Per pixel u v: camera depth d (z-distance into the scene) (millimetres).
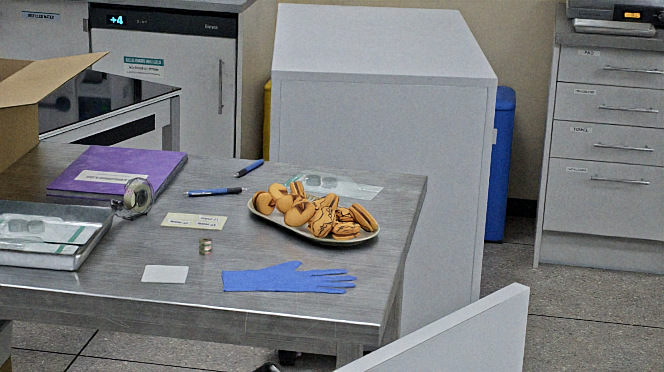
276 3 5230
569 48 4540
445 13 4458
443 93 3622
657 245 4773
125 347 4042
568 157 4659
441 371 1518
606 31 4479
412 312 3829
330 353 2196
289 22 4206
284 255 2386
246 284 2247
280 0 5224
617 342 4228
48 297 2201
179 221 2523
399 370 1449
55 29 4787
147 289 2213
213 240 2442
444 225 3746
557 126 4631
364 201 2686
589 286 4662
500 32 5121
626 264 4814
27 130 2883
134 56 4770
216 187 2730
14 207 2499
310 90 3612
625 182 4610
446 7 5125
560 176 4685
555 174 4686
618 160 4633
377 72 3614
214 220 2536
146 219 2533
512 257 4897
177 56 4743
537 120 5205
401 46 3940
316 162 3678
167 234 2461
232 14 4723
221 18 4673
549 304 4495
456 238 3759
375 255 2405
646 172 4630
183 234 2465
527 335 4249
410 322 3839
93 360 3949
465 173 3697
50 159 2861
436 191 3713
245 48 4741
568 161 4663
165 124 3984
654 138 4588
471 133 3660
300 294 2221
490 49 5148
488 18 5112
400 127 3651
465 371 1560
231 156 4828
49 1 4758
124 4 4684
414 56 3820
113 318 2242
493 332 1589
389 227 2547
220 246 2415
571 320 4376
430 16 4398
